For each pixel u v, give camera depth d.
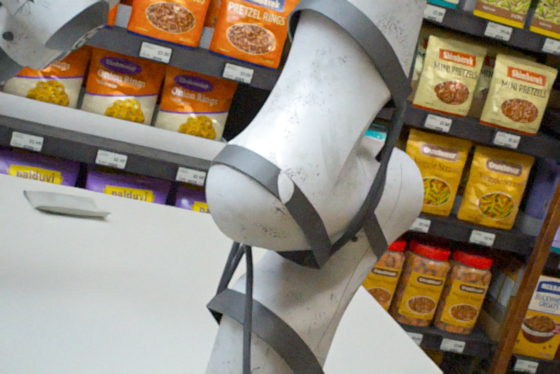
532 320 2.780
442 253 2.650
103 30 2.244
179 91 2.450
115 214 2.068
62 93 2.365
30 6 1.238
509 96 2.557
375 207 1.022
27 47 1.347
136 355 1.494
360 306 1.972
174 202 2.549
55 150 2.299
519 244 2.688
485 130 2.563
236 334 1.054
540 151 2.621
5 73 1.380
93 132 2.397
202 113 2.466
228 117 2.821
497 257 2.909
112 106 2.400
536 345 2.808
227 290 1.082
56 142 2.294
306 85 0.989
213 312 1.102
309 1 0.986
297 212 0.959
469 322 2.730
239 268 1.977
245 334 0.987
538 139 2.605
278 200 0.948
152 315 1.646
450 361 3.014
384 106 1.040
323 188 0.974
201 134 2.477
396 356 1.783
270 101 1.011
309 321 1.041
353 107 0.983
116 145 2.368
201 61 2.324
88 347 1.474
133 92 2.411
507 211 2.653
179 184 2.560
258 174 0.947
